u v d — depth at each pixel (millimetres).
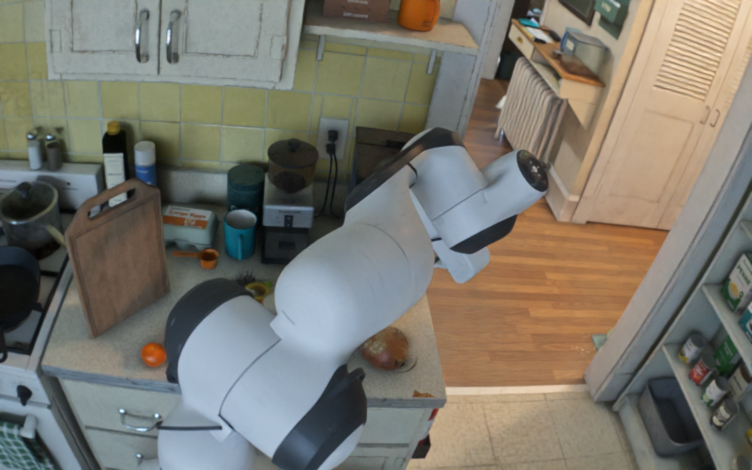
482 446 2076
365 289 492
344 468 1323
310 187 1315
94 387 1043
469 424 2152
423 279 568
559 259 3138
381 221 567
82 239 909
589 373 2407
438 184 748
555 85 3106
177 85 1264
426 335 1255
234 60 930
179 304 496
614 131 3067
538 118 3460
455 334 2538
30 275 1108
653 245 3465
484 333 2574
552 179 3576
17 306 1029
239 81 978
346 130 1400
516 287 2875
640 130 3108
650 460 1968
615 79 2872
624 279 3106
